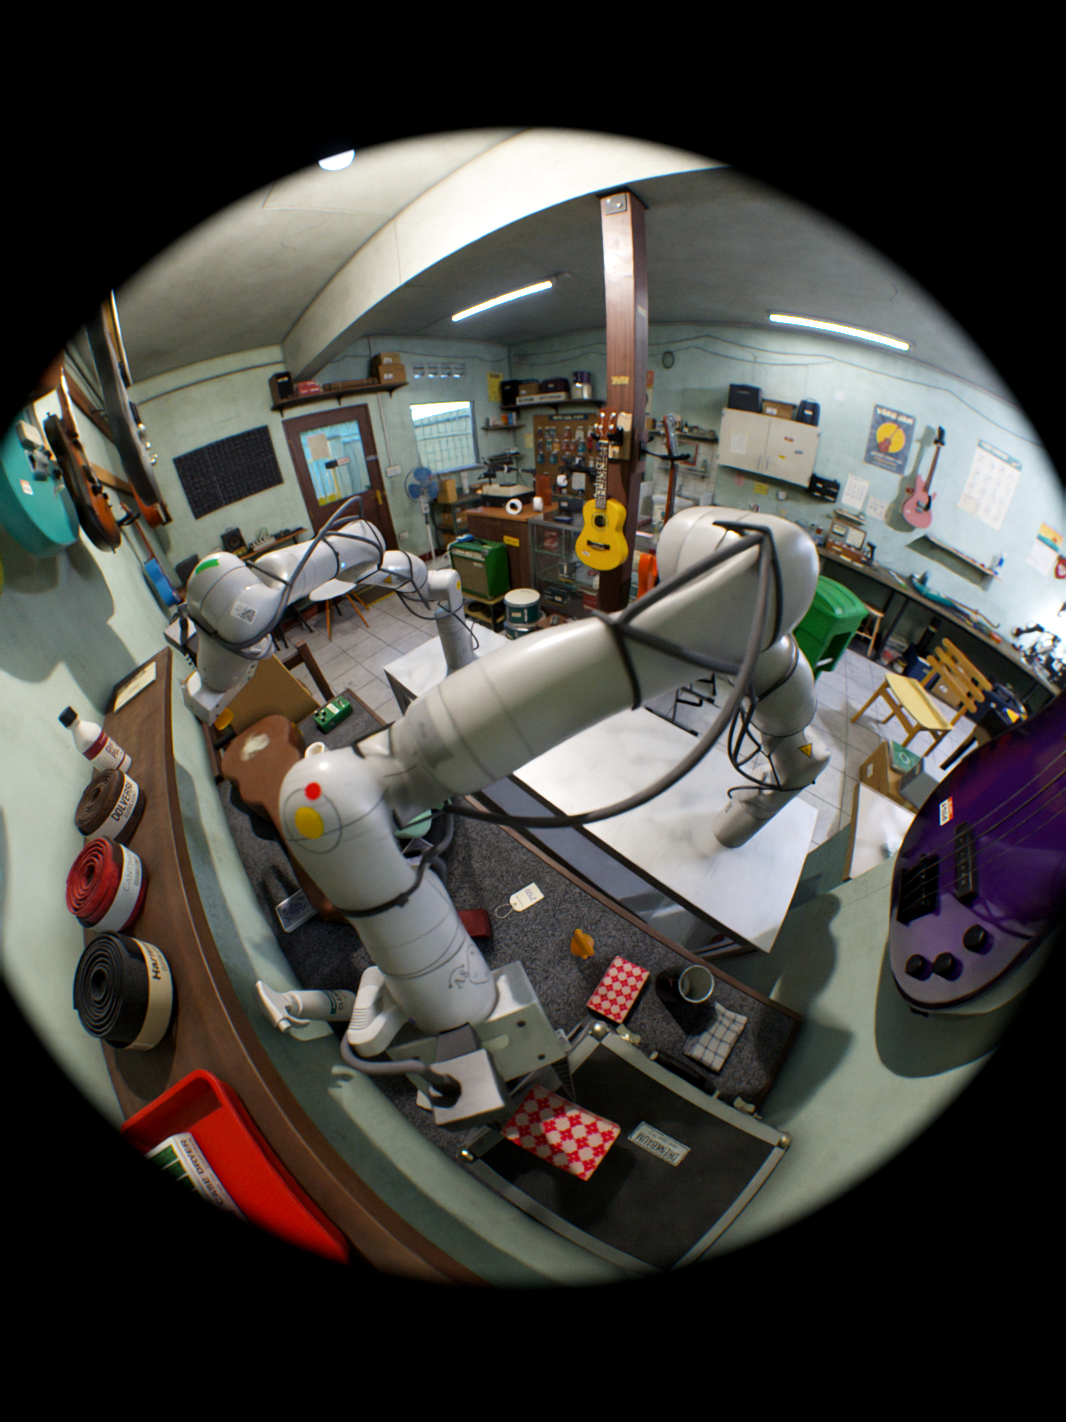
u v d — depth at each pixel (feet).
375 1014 0.548
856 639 8.245
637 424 2.994
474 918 1.709
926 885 0.619
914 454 4.194
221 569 0.766
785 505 8.212
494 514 7.425
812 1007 1.142
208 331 2.770
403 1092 1.078
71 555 1.191
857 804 2.057
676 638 0.535
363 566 1.709
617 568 4.348
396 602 10.769
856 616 4.613
